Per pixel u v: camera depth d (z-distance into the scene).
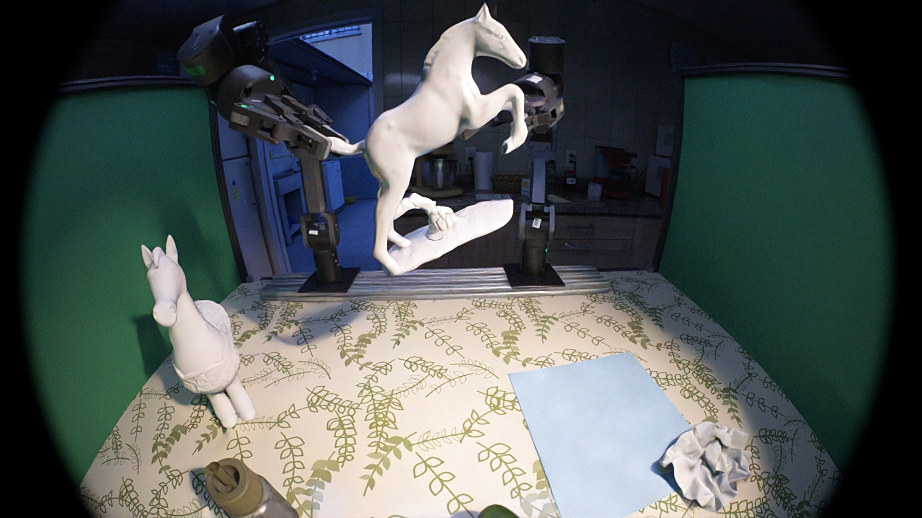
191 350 0.278
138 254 0.409
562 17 1.444
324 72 3.749
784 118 0.305
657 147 1.712
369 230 4.062
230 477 0.190
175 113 0.463
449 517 0.279
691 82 0.566
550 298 0.730
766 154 0.385
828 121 0.189
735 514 0.188
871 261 0.140
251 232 1.847
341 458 0.347
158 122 0.414
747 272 0.483
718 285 0.582
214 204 0.676
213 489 0.173
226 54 0.220
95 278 0.283
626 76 1.602
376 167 0.272
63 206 0.186
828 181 0.229
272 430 0.373
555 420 0.403
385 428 0.399
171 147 0.478
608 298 0.719
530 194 0.738
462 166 1.878
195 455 0.294
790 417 0.279
